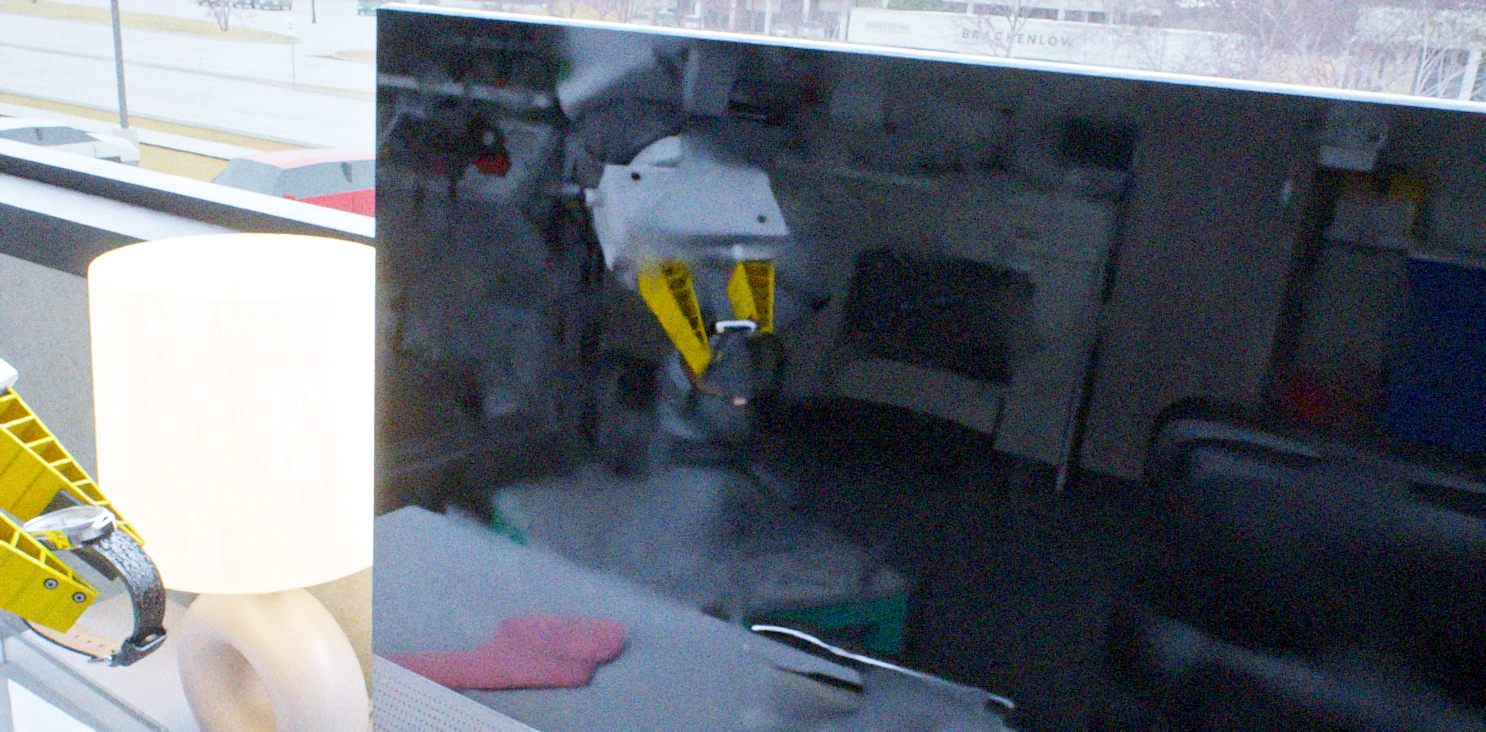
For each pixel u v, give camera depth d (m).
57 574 0.377
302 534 0.656
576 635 0.565
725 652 0.520
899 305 0.443
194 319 0.609
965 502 0.445
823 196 0.450
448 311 0.566
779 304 0.470
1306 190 0.364
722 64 0.462
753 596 0.506
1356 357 0.366
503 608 0.588
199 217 1.009
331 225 0.930
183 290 0.741
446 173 0.549
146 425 0.631
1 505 0.414
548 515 0.559
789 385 0.475
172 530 0.644
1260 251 0.374
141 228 0.965
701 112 0.471
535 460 0.556
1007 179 0.412
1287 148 0.364
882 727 0.485
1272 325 0.377
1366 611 0.379
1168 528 0.407
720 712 0.528
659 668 0.542
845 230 0.448
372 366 0.666
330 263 0.756
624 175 0.497
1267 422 0.384
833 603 0.485
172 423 0.626
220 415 0.624
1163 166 0.384
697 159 0.476
